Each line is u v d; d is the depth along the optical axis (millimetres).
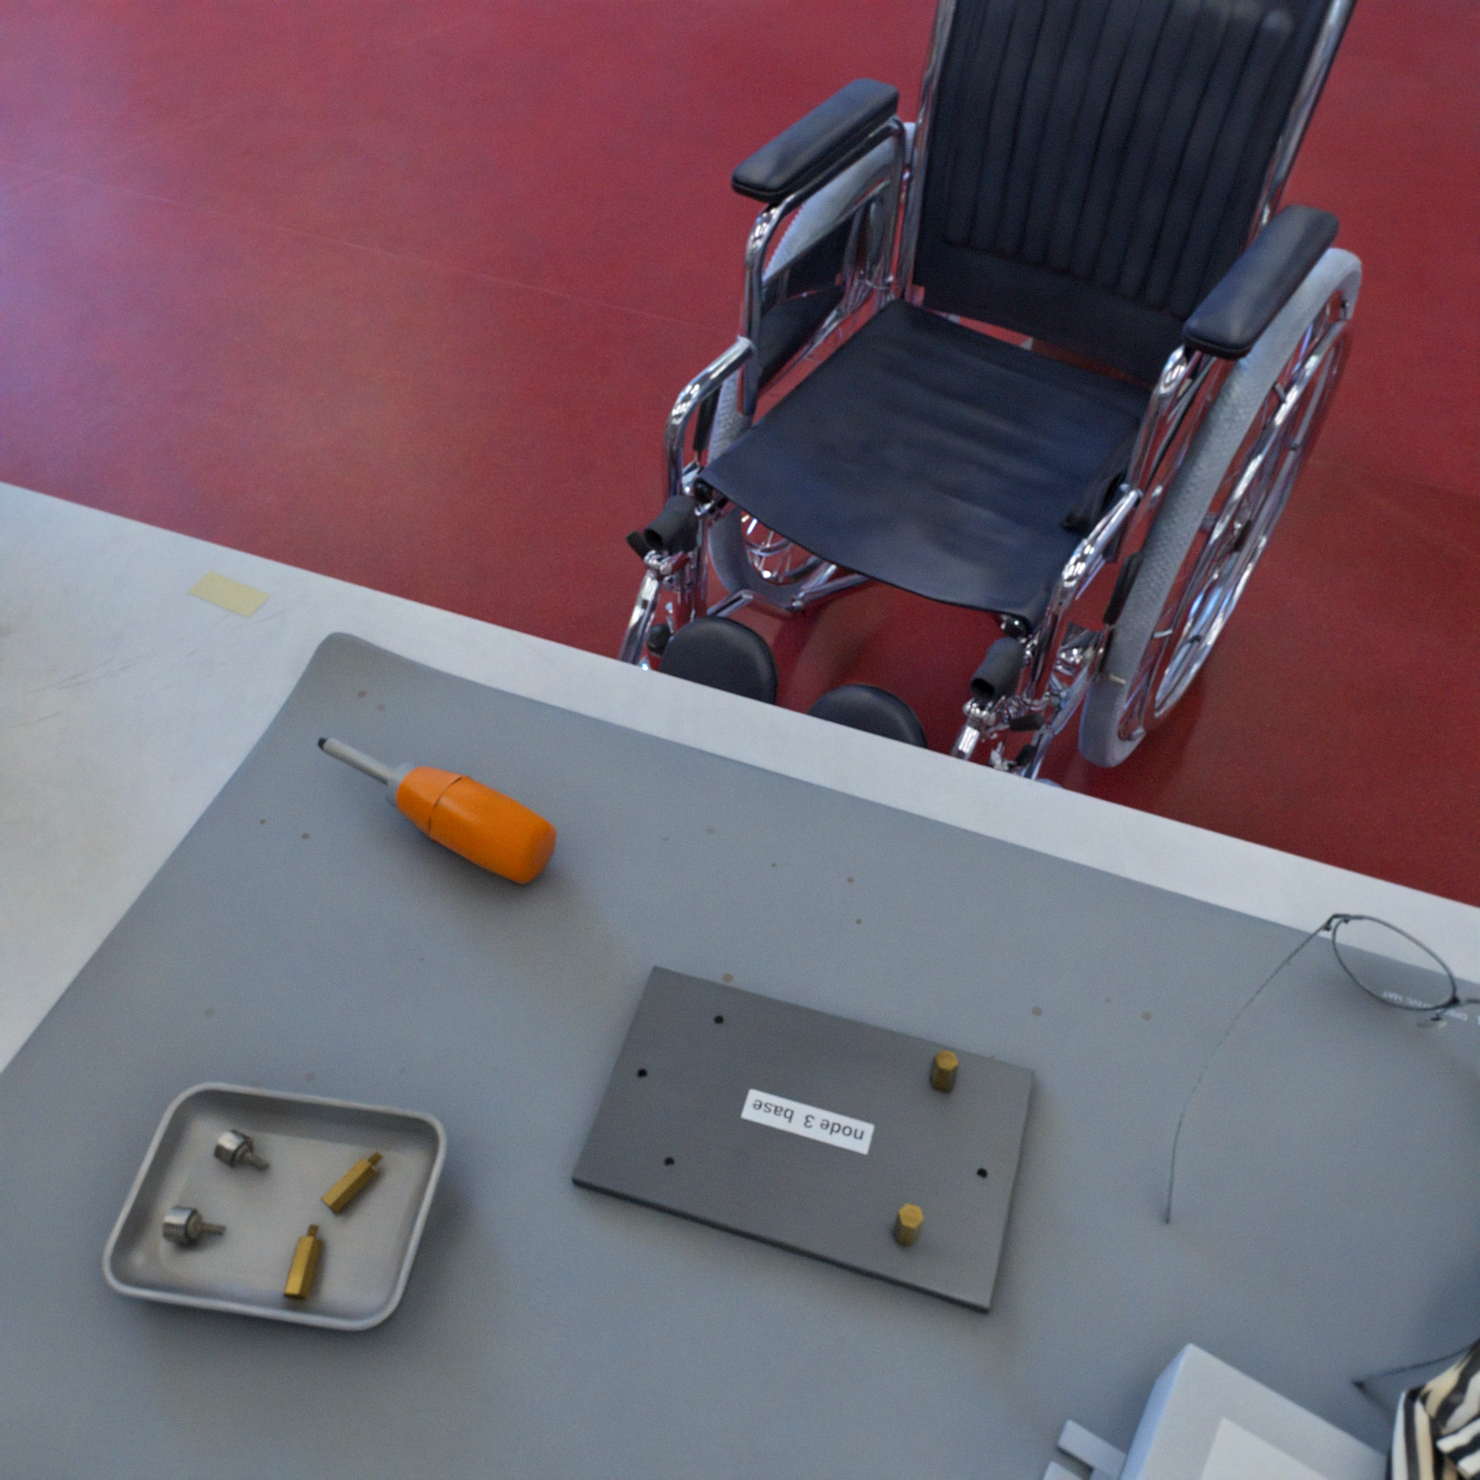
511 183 2613
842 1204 515
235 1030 569
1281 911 599
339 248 2491
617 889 607
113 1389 489
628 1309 501
